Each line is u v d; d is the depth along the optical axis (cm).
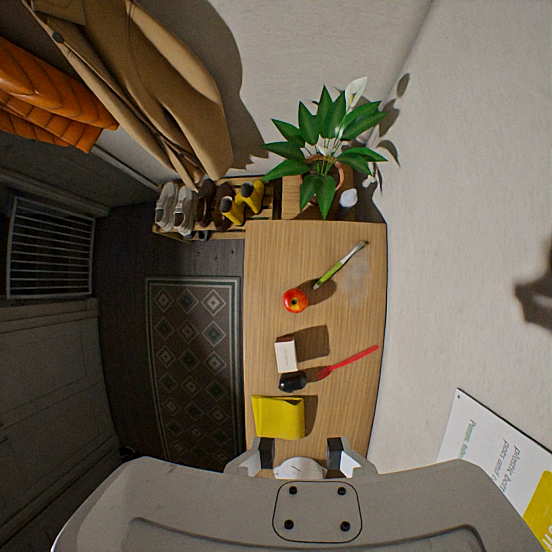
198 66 33.6
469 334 26.0
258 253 63.1
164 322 150.5
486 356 22.0
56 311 113.8
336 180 70.9
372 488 7.6
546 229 13.8
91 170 92.9
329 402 61.6
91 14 15.9
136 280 152.8
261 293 63.0
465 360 26.1
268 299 62.9
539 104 11.5
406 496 6.7
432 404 32.6
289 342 56.5
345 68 40.8
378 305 60.7
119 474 7.3
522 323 16.8
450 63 22.1
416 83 33.4
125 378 154.4
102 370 154.8
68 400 113.9
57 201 106.7
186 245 149.6
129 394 154.3
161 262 151.1
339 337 61.5
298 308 56.4
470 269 26.6
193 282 148.7
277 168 58.8
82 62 20.8
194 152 62.3
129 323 153.5
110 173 100.3
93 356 146.5
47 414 93.9
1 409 65.6
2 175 64.5
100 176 102.3
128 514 5.5
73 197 115.9
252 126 67.6
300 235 62.2
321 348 61.8
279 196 135.5
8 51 16.2
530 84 11.6
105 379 156.3
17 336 82.8
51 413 97.2
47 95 24.8
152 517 5.7
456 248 29.9
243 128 68.6
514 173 16.8
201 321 148.3
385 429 51.0
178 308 149.6
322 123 51.8
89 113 36.7
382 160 47.0
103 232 155.7
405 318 48.3
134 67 28.0
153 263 151.7
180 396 150.0
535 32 9.1
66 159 76.5
